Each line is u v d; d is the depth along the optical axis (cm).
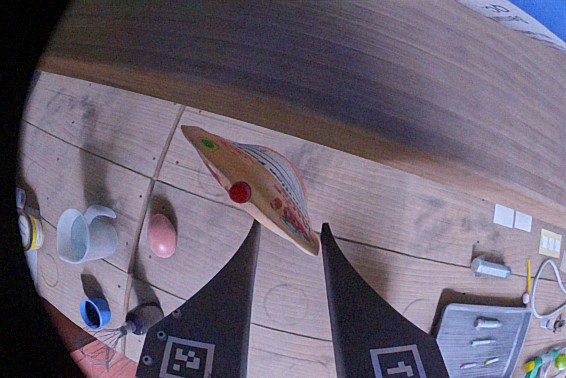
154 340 7.3
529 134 8.7
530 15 6.7
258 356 44.7
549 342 57.1
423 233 56.0
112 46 6.4
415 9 8.8
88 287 39.4
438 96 8.1
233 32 7.3
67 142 45.9
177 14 7.1
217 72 6.9
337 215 53.5
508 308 53.2
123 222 44.7
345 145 8.6
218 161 12.1
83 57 6.1
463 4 9.4
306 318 48.2
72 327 49.0
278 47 7.4
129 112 49.1
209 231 48.3
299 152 54.6
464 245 57.3
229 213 49.7
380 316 10.3
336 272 12.4
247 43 7.3
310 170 54.3
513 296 57.3
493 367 51.9
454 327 52.5
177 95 7.8
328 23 7.9
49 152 42.2
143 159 48.1
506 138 8.4
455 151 7.8
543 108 9.3
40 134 41.9
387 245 54.1
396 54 8.1
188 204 48.4
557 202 8.4
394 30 8.3
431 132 7.7
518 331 55.1
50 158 42.0
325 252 13.9
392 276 52.9
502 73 9.1
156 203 47.1
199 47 7.0
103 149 46.3
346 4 8.2
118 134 47.7
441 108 8.0
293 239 12.1
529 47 10.1
